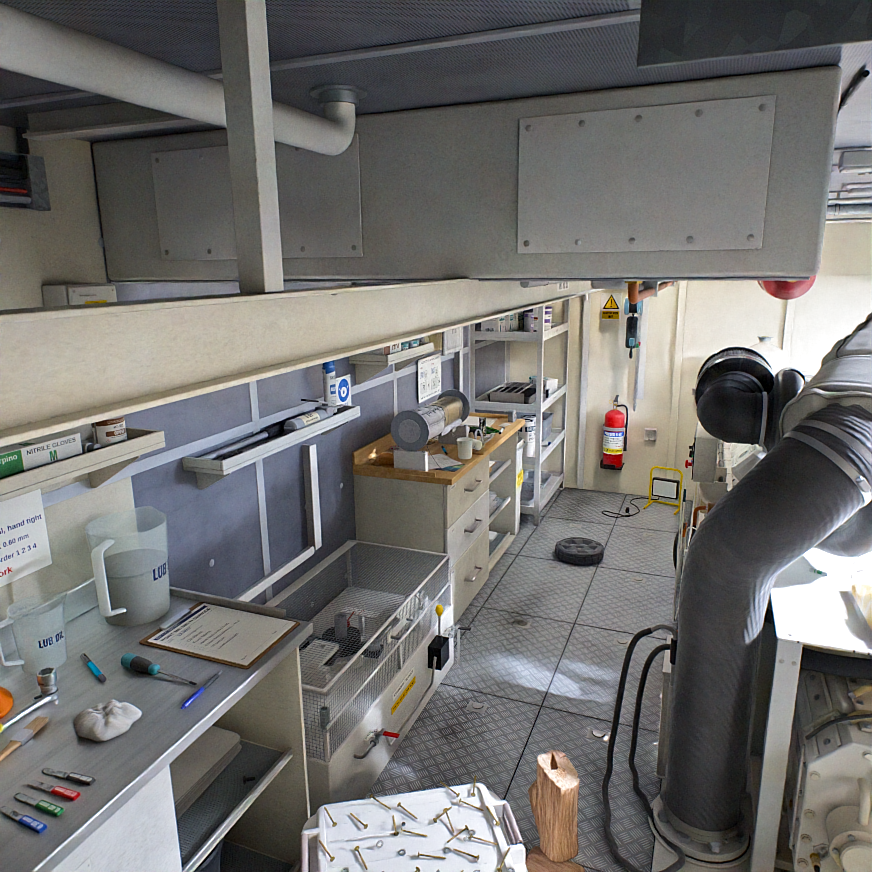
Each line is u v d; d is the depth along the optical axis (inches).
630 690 116.37
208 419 90.27
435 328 54.27
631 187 52.07
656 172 51.21
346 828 71.89
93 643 67.56
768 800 77.35
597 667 123.09
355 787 90.72
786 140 47.88
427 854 68.58
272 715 75.30
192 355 29.90
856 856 66.73
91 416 23.98
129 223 70.70
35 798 47.88
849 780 70.98
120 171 69.64
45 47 28.15
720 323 193.86
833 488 60.66
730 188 49.64
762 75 47.63
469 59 43.75
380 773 98.07
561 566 164.09
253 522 101.12
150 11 34.75
